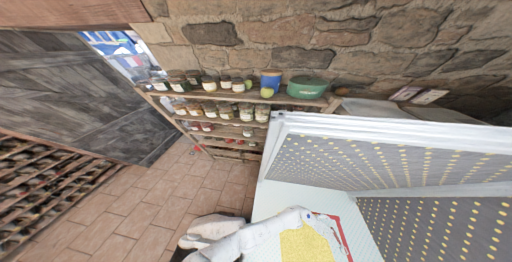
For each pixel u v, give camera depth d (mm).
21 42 724
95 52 1057
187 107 736
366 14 442
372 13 437
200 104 854
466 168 284
